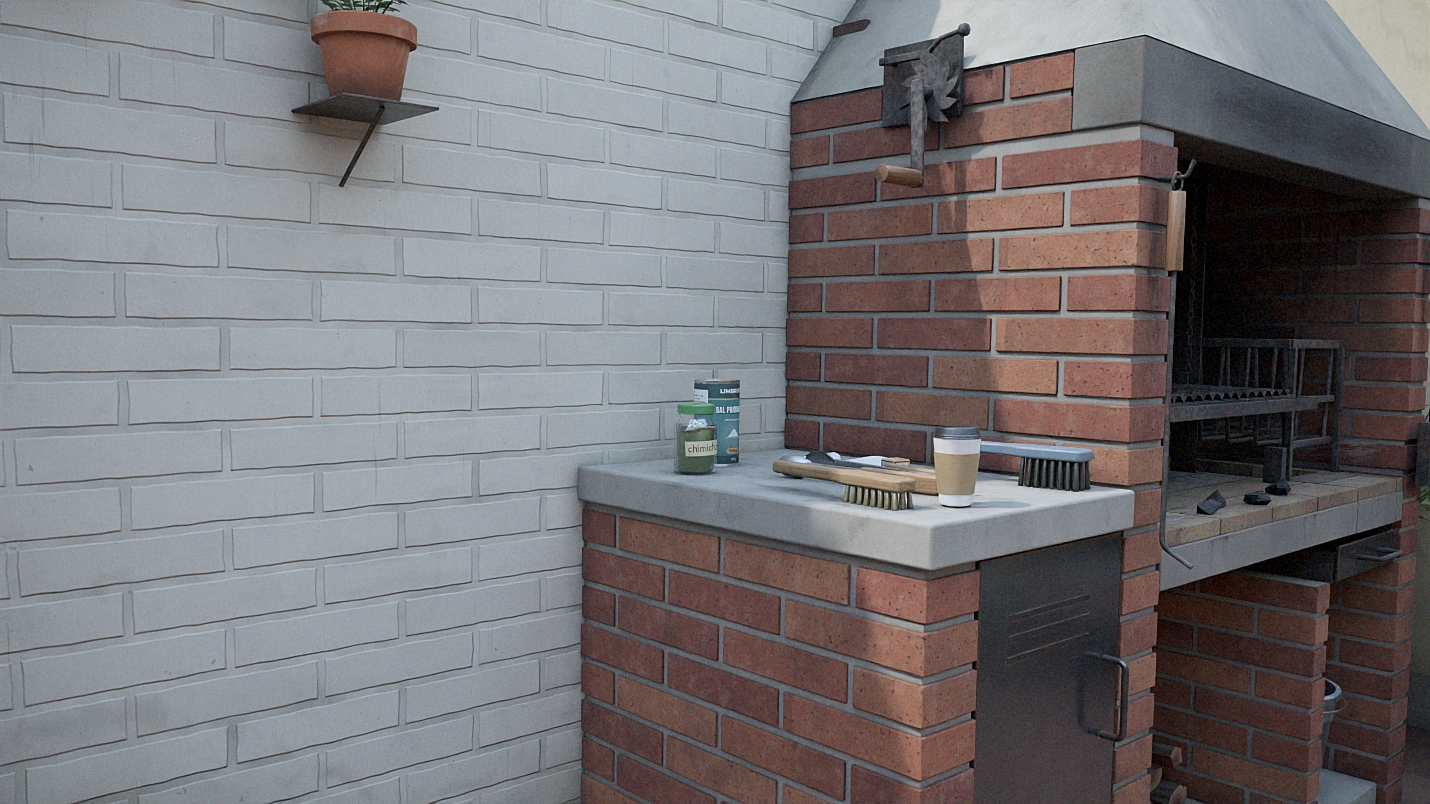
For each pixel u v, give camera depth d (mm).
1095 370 1809
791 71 2276
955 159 1994
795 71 2283
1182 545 1916
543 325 1923
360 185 1693
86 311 1460
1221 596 2539
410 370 1766
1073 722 1720
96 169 1457
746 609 1697
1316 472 2742
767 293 2271
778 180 2271
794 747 1632
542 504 1945
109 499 1492
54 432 1444
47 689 1458
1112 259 1780
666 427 2118
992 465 1959
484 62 1817
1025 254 1894
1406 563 2689
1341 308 2726
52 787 1469
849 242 2182
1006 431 1934
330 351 1678
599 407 2012
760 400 2277
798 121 2263
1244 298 2899
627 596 1919
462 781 1875
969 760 1536
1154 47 1744
